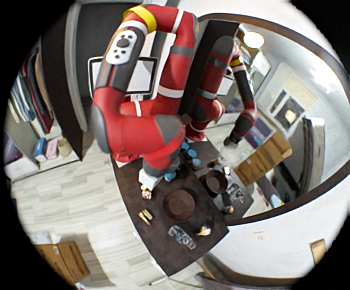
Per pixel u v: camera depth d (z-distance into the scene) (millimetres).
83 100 1936
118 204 1045
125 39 135
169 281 565
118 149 184
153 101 413
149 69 339
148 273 593
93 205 903
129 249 742
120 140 175
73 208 744
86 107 1825
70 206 735
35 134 651
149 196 494
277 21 93
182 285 542
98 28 935
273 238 275
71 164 1054
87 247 533
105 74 142
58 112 595
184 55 276
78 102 1050
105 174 1209
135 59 182
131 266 599
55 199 652
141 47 185
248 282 342
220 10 211
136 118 196
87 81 1807
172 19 175
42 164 702
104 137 161
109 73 145
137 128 188
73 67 672
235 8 162
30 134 519
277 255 224
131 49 158
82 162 1156
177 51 268
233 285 300
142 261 686
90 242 596
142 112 379
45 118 546
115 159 598
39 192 519
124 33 134
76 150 1026
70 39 352
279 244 237
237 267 482
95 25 824
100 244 641
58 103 579
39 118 459
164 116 225
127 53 154
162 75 343
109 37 1292
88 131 1497
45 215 419
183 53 270
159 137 206
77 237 546
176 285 534
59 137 1085
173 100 400
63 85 629
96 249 574
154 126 204
